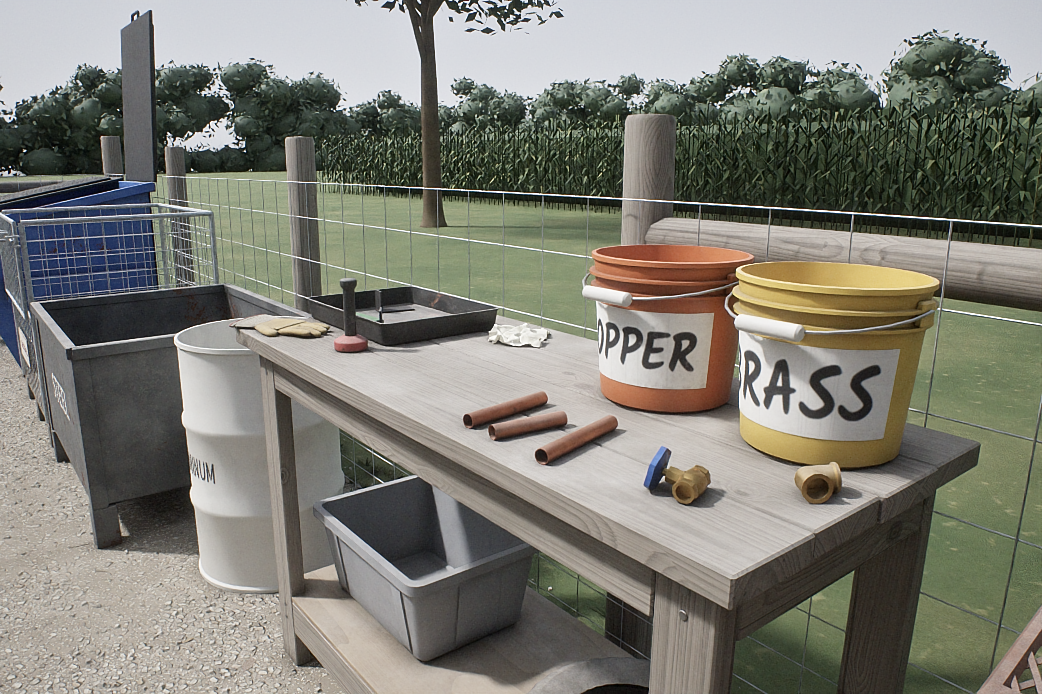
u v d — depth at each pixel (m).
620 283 1.150
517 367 1.441
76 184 5.034
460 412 1.182
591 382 1.344
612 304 1.174
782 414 0.968
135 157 4.850
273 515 1.882
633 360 1.167
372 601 1.744
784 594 0.859
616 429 1.110
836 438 0.942
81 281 4.200
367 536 1.965
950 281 1.127
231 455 2.148
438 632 1.605
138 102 4.674
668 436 1.082
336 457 2.364
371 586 1.720
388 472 3.116
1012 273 1.056
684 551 0.760
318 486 2.280
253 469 2.160
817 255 1.293
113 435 2.453
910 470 0.957
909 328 0.904
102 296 3.242
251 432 2.127
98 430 2.422
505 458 0.999
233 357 2.080
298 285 3.103
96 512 2.457
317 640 1.763
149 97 4.447
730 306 1.144
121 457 2.481
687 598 0.814
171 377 2.533
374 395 1.266
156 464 2.555
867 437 0.941
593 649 1.672
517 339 1.622
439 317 1.652
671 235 1.544
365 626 1.752
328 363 1.465
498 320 1.868
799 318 0.923
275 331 1.690
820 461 0.957
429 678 1.574
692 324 1.126
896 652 1.119
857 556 0.957
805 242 1.314
